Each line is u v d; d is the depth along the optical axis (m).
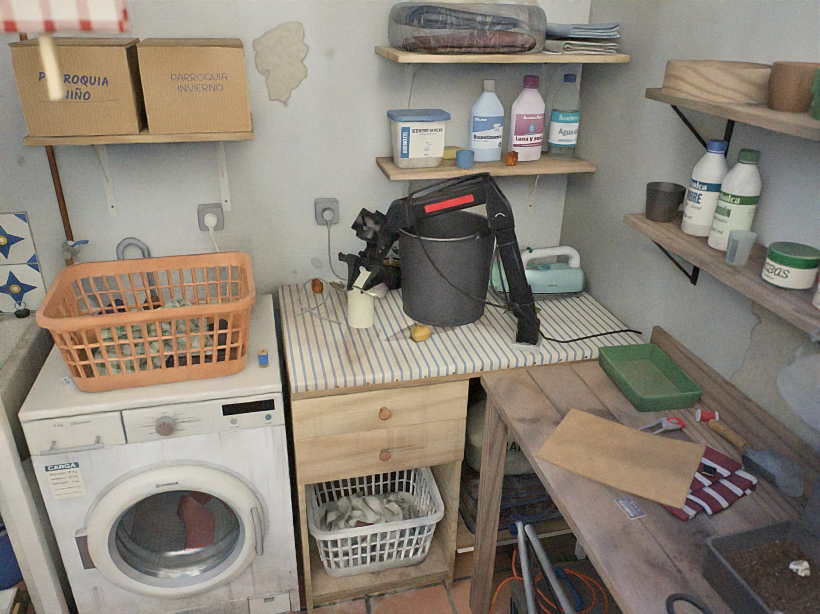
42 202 1.798
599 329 1.817
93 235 1.870
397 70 1.874
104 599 1.746
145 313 1.439
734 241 1.210
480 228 1.899
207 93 1.522
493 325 1.827
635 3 1.706
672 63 1.265
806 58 1.201
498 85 1.965
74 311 1.648
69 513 1.600
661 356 1.645
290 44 1.773
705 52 1.463
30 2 0.618
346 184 1.986
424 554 2.015
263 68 1.783
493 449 1.675
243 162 1.882
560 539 2.254
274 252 2.026
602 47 1.723
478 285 1.782
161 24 1.679
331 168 1.953
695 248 1.315
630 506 1.204
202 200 1.902
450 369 1.624
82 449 1.477
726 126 1.413
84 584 1.708
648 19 1.657
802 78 1.075
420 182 2.041
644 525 1.171
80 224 1.848
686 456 1.303
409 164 1.838
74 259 1.887
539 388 1.580
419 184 2.043
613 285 1.937
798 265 1.110
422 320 1.823
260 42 1.752
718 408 1.470
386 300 1.963
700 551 1.114
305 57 1.798
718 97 1.210
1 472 1.453
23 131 1.710
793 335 1.286
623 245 1.865
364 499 2.096
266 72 1.791
